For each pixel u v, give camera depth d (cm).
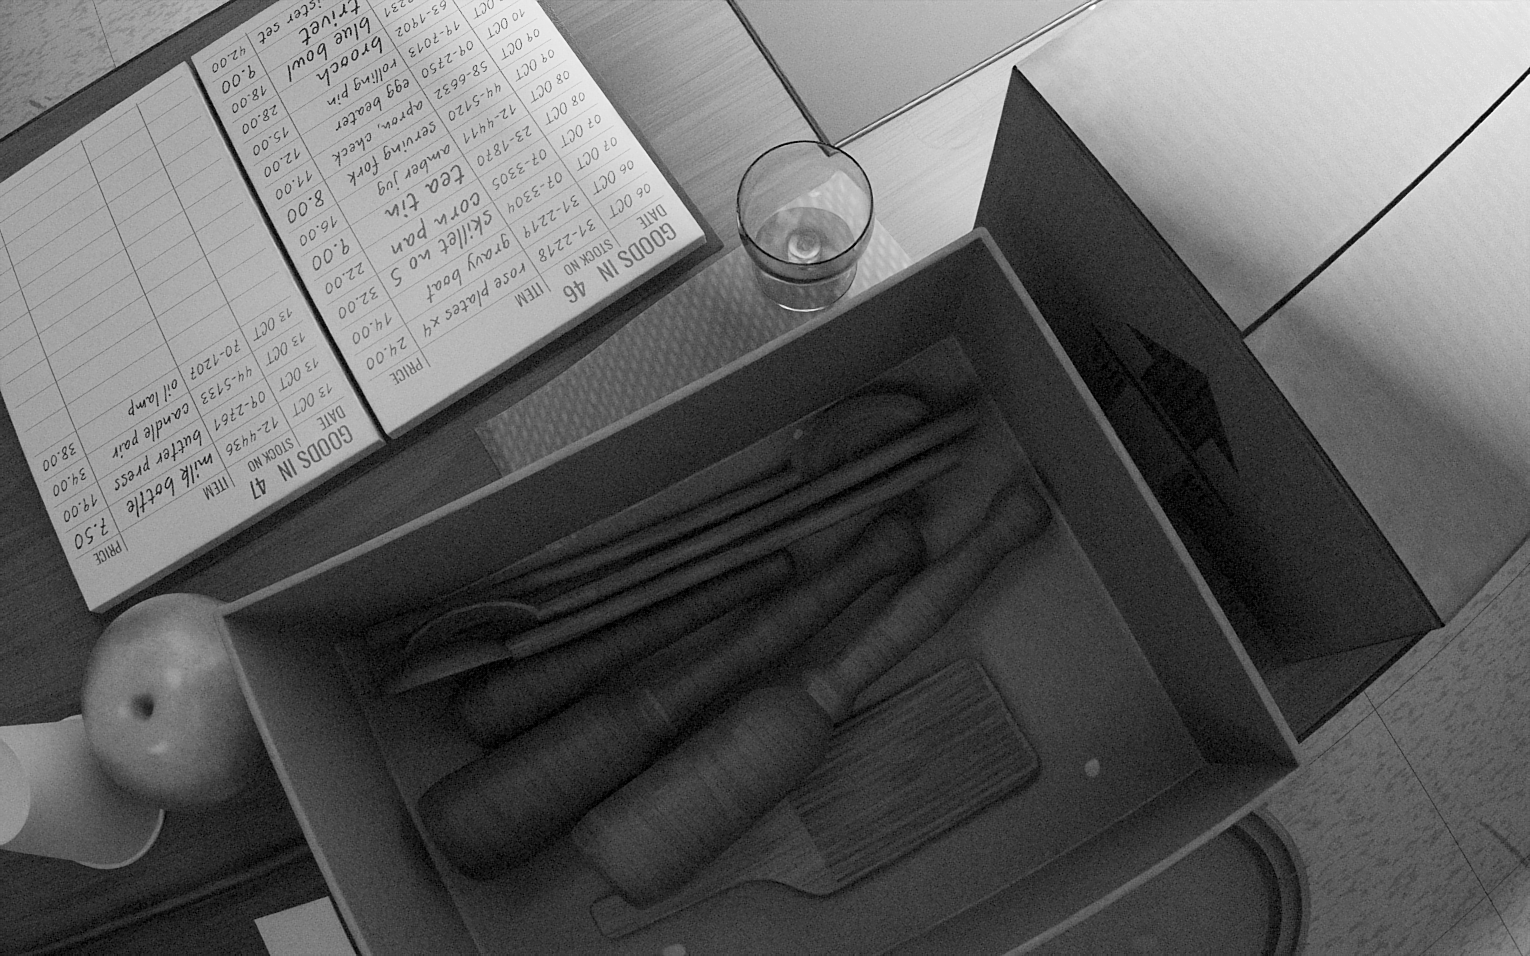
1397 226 45.0
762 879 53.4
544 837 52.4
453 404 66.9
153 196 73.7
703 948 52.1
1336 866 107.1
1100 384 60.5
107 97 79.4
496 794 52.4
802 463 61.6
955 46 71.9
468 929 53.7
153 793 51.2
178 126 75.7
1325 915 104.6
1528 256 43.4
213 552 64.6
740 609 59.9
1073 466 54.4
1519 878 100.2
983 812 53.4
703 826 49.7
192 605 56.8
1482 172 45.3
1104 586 57.5
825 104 71.3
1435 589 38.6
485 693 56.0
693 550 59.2
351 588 54.0
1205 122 48.4
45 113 79.7
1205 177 47.3
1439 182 45.5
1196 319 46.9
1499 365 41.8
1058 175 52.6
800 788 54.3
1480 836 104.2
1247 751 46.0
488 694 56.0
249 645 50.7
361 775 54.0
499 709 55.6
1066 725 54.7
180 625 55.0
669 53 75.1
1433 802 107.7
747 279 67.9
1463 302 43.2
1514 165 45.2
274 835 57.2
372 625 61.1
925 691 55.8
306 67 76.2
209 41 80.1
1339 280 44.5
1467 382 41.8
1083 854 49.2
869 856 52.4
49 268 72.4
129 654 53.7
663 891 48.9
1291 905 86.9
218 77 76.8
